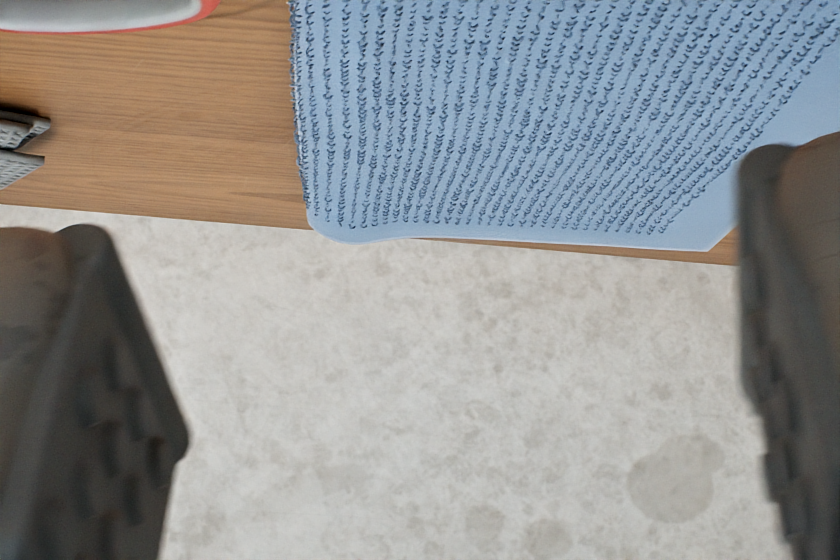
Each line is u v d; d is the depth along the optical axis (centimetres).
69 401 7.6
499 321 62.4
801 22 34.8
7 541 6.9
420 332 61.7
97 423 7.9
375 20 35.4
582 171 47.7
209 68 42.6
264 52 41.1
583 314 63.1
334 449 60.3
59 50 41.6
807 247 7.3
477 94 40.5
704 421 63.2
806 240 7.3
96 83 44.3
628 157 45.6
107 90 44.9
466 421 61.4
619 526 61.8
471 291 62.4
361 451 60.4
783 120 41.4
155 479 8.8
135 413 8.5
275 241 61.3
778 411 7.2
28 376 7.6
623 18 35.1
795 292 7.2
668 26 35.4
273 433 60.0
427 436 61.0
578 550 61.3
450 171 48.4
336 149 46.6
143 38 40.4
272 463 59.7
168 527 58.6
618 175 48.0
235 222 60.4
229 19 38.8
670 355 63.4
